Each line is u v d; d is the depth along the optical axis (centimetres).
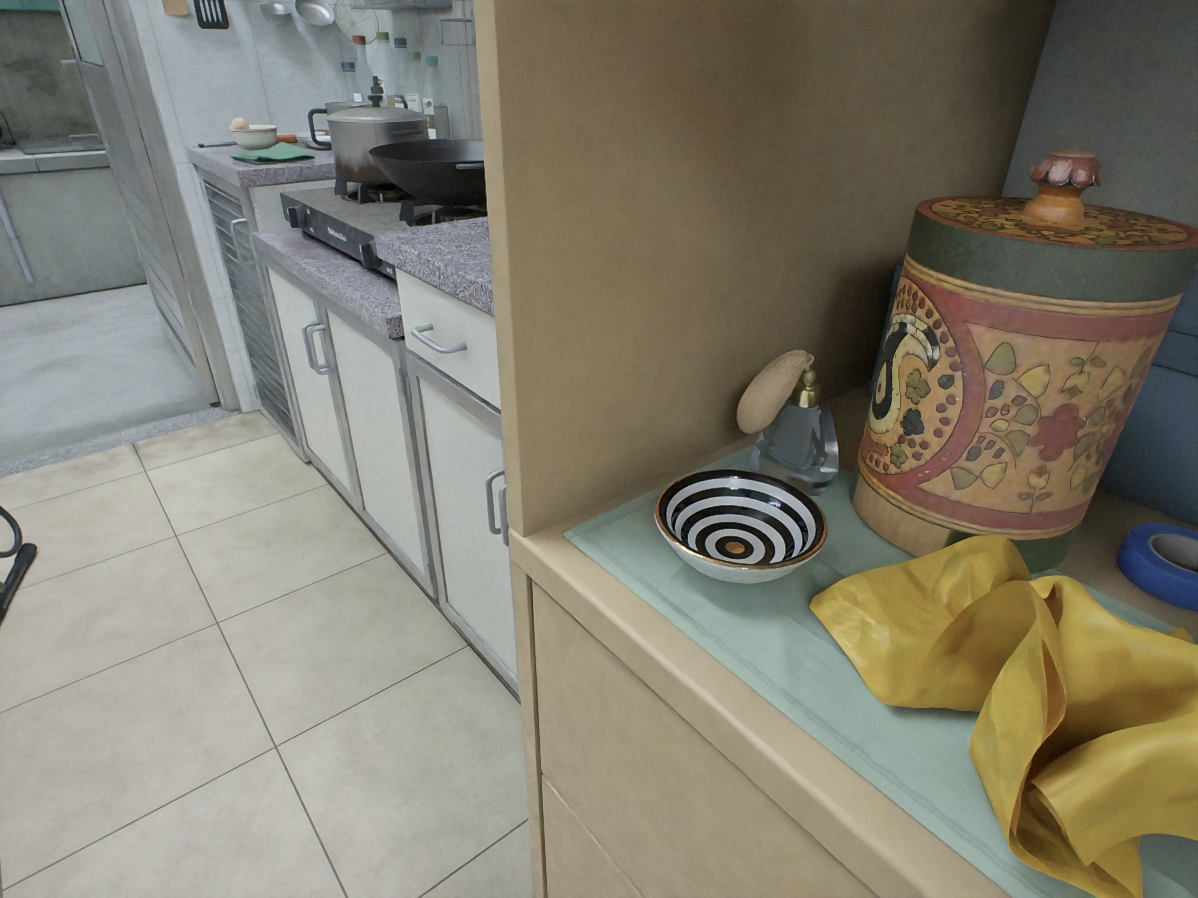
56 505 191.3
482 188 131.3
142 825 113.9
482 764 124.3
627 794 45.8
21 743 126.9
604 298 41.7
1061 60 62.2
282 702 135.4
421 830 113.8
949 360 38.5
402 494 148.1
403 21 204.0
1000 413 37.8
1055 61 62.6
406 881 106.8
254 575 167.3
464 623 141.2
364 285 135.8
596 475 47.6
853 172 52.3
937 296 38.3
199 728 130.1
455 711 134.0
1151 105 58.4
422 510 140.2
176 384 258.9
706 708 34.6
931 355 39.4
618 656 40.1
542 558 44.0
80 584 163.9
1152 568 41.0
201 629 151.8
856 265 57.7
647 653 37.5
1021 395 37.0
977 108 59.9
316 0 204.4
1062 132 63.8
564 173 36.4
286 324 178.8
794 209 49.7
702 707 34.9
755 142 44.5
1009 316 35.7
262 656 145.4
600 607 40.1
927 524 42.7
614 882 52.4
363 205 157.2
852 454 55.3
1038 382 36.4
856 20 45.9
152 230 230.0
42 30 347.2
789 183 48.2
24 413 237.7
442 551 139.5
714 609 39.8
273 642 148.8
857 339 62.7
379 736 129.0
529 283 37.8
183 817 115.2
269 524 184.9
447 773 122.7
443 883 106.6
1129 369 36.3
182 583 164.6
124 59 188.5
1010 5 56.8
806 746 32.2
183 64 191.5
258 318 205.3
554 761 54.3
